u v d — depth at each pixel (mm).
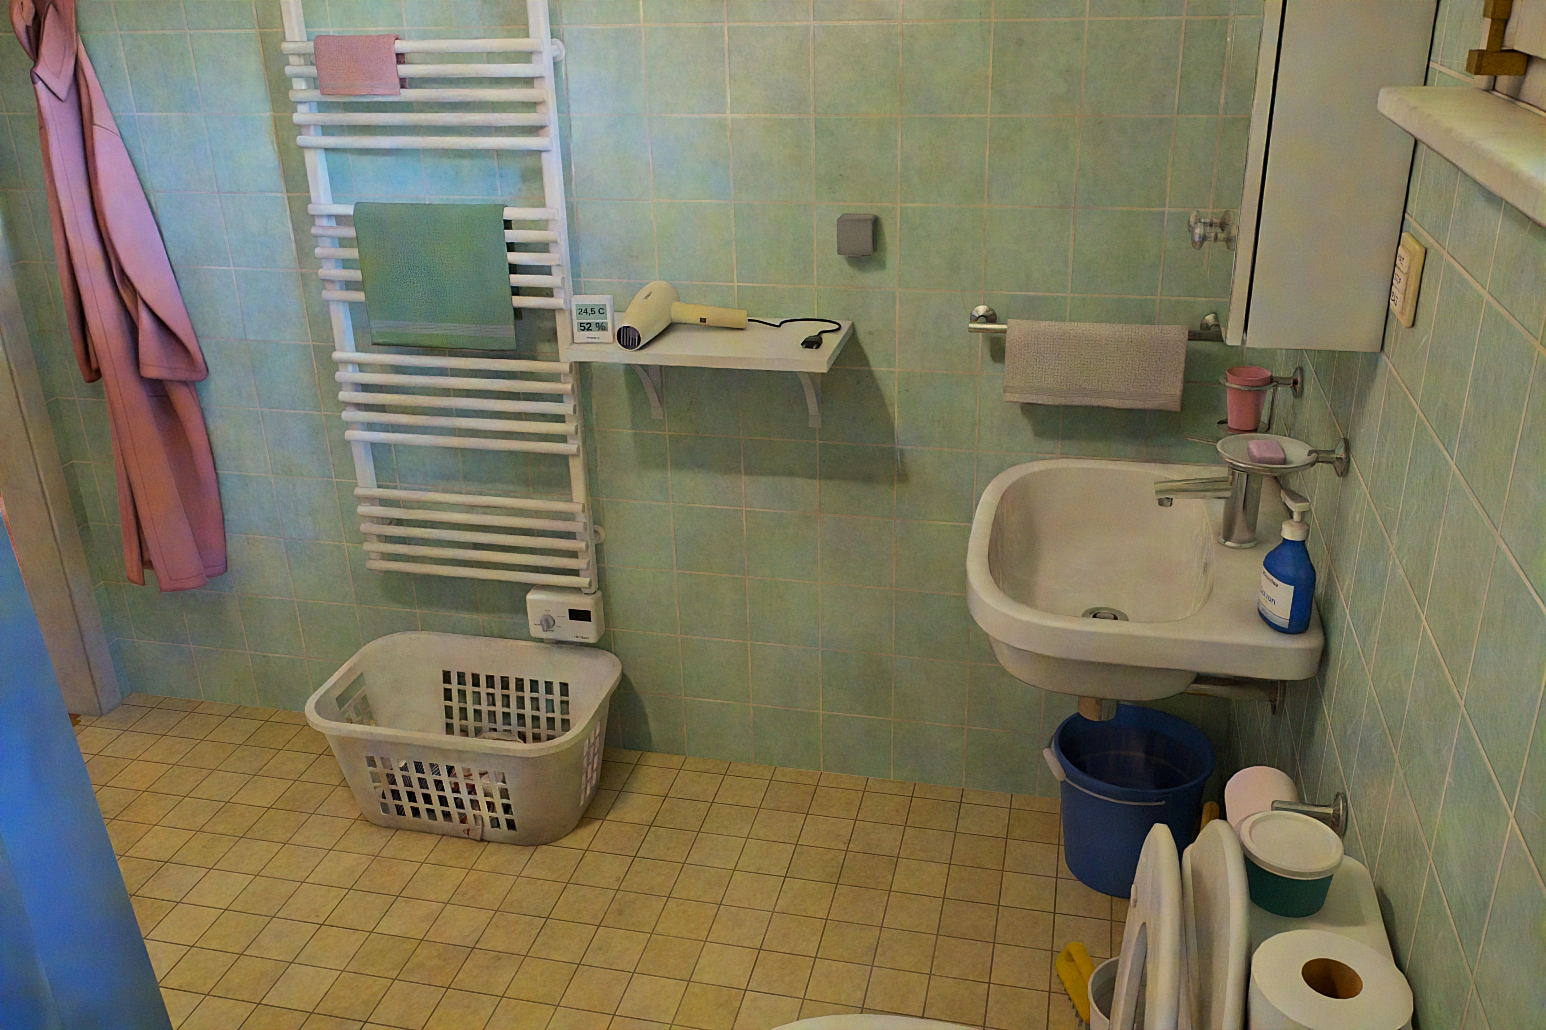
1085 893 2443
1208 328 2257
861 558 2598
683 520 2657
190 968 2324
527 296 2544
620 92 2346
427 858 2587
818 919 2397
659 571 2718
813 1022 1496
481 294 2449
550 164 2346
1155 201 2209
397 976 2292
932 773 2756
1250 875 1223
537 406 2525
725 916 2411
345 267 2610
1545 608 897
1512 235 1024
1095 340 2236
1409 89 1134
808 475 2554
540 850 2601
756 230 2387
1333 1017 974
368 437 2641
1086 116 2182
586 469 2594
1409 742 1220
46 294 2801
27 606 639
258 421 2802
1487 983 960
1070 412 2385
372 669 2819
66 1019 741
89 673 3055
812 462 2542
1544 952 855
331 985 2277
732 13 2248
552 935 2377
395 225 2434
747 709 2801
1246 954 1049
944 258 2328
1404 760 1233
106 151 2487
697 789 2774
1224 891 1113
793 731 2796
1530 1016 871
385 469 2775
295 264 2634
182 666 3127
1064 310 2315
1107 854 2388
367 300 2509
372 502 2725
